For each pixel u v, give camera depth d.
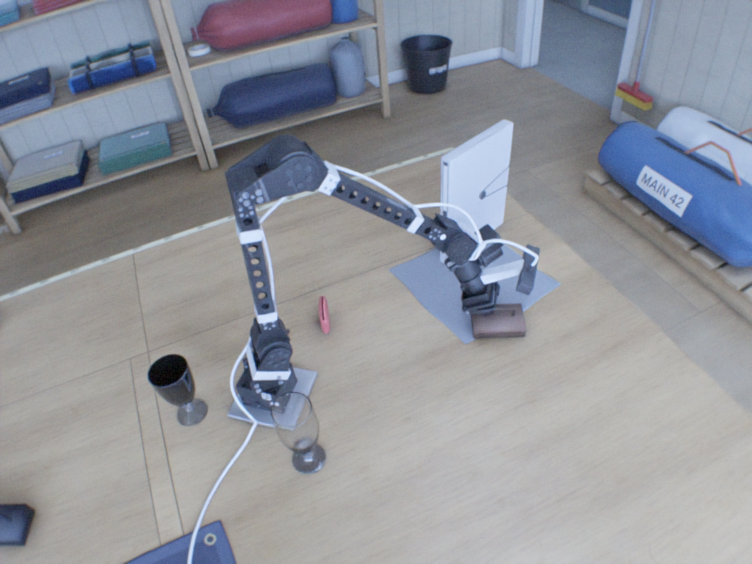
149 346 1.280
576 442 1.017
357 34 3.414
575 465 0.983
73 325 1.352
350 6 2.944
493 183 1.380
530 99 3.475
